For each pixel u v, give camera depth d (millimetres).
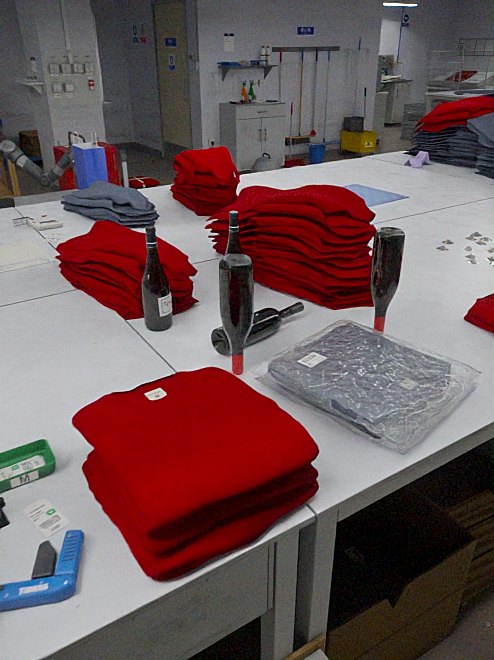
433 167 3574
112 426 991
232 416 1015
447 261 2057
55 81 5984
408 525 1747
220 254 2141
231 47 7219
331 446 1124
